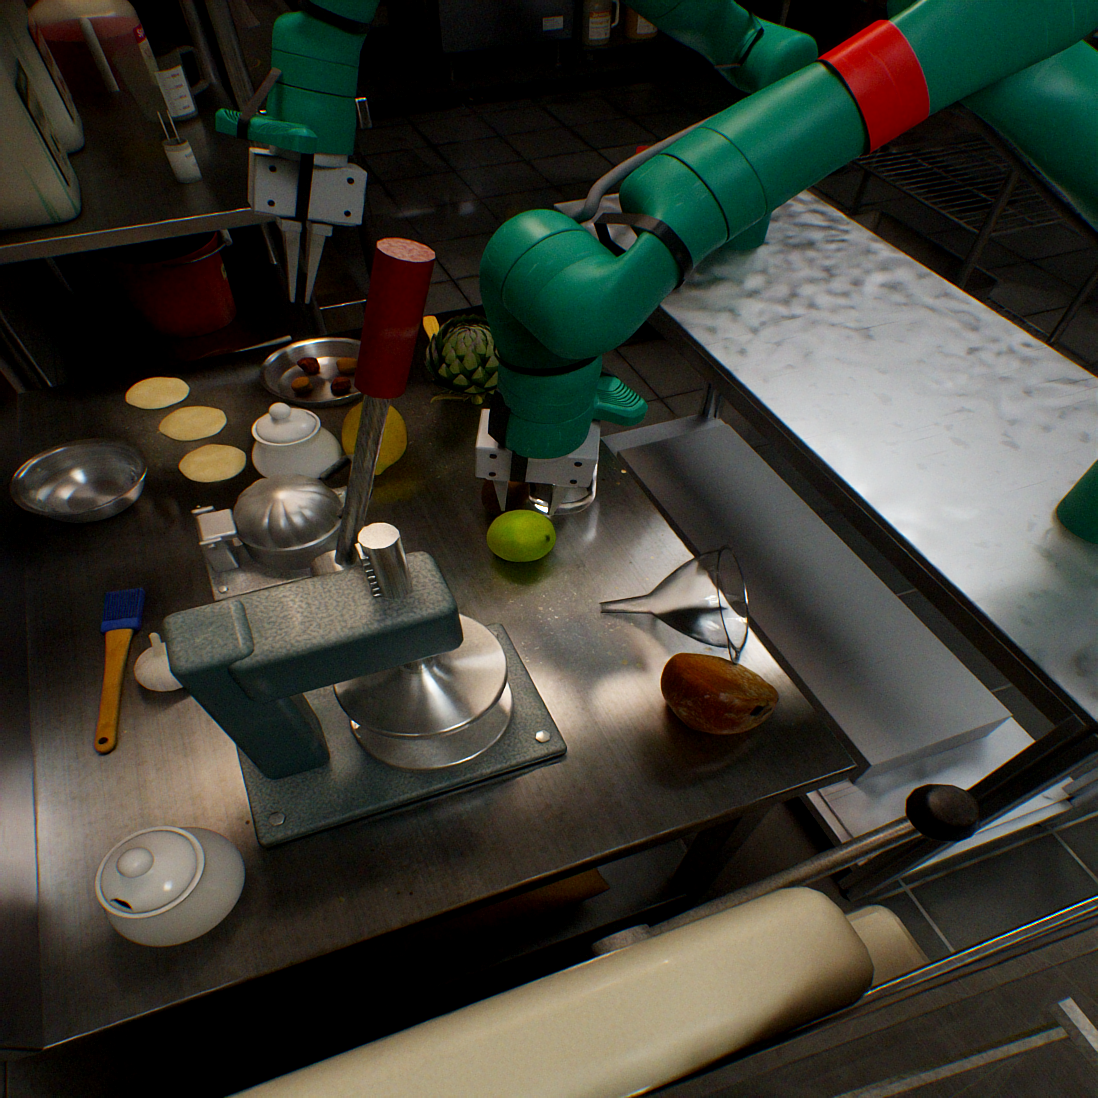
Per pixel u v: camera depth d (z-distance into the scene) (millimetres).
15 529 899
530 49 4304
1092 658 774
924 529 889
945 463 960
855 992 350
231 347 1558
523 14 3820
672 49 4282
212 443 1021
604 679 782
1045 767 812
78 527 925
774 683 777
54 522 931
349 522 557
